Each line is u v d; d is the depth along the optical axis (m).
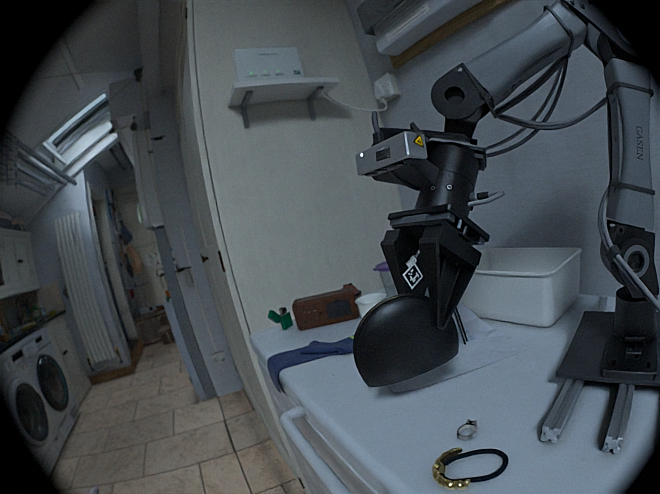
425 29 0.708
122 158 3.892
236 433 1.698
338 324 0.762
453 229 0.302
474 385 0.379
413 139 0.278
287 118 0.935
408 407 0.374
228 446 1.566
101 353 2.668
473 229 0.312
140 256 4.460
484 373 0.399
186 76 0.940
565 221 0.613
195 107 0.805
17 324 1.980
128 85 1.789
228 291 0.932
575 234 0.596
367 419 0.369
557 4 0.205
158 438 1.663
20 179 1.575
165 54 1.481
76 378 2.340
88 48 1.288
